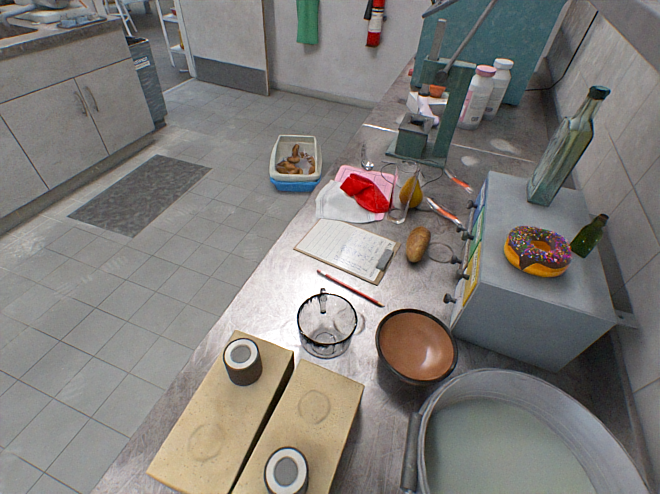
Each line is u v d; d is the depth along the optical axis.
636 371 0.539
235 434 0.477
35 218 2.134
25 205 2.095
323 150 2.920
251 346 0.514
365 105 3.573
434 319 0.634
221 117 3.266
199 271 1.898
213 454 0.458
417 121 1.153
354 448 0.529
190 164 2.652
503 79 1.303
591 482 0.393
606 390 0.574
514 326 0.595
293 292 0.737
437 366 0.596
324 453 0.466
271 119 3.291
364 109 3.570
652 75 0.759
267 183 2.531
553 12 1.279
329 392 0.525
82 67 2.113
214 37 3.486
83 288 1.777
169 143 2.870
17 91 1.837
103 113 2.328
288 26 3.347
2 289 1.747
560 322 0.551
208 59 3.679
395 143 1.215
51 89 1.988
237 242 2.076
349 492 0.489
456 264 0.822
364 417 0.562
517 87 1.478
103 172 2.523
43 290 1.755
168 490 0.480
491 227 0.655
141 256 1.955
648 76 0.774
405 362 0.607
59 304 1.701
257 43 3.344
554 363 0.619
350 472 0.506
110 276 1.842
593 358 0.635
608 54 1.036
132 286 1.802
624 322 0.551
